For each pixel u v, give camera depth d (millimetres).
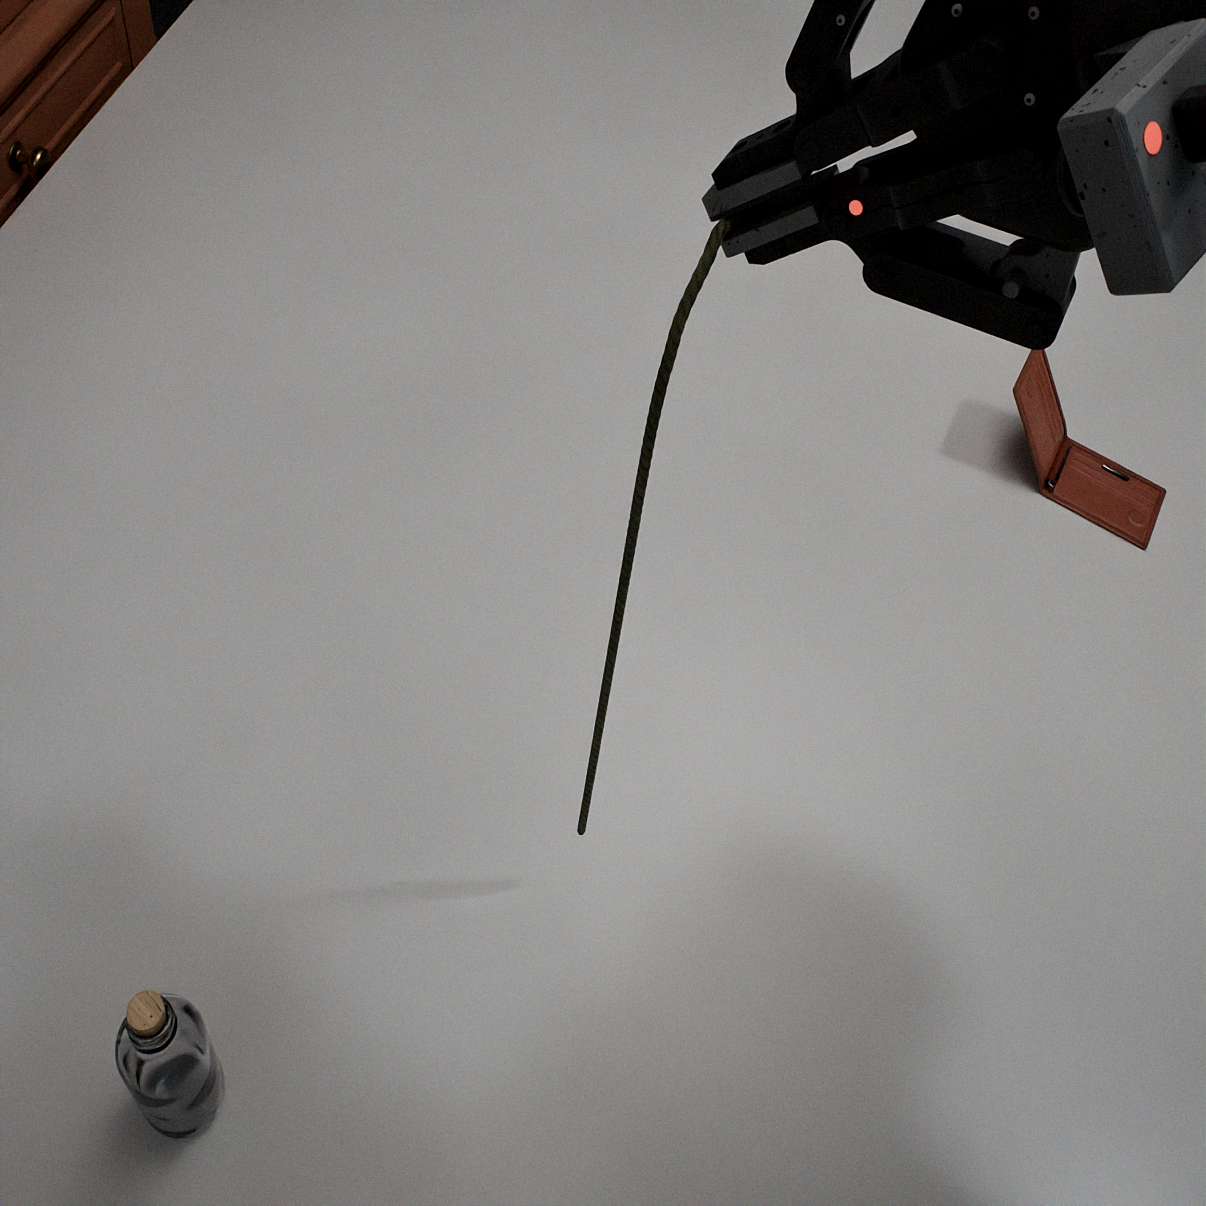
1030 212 343
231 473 801
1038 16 313
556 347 891
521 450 837
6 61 979
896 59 356
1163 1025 669
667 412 869
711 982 656
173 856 662
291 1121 598
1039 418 851
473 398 857
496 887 671
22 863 651
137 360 843
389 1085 611
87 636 727
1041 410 854
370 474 812
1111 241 253
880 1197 608
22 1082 594
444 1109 608
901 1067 643
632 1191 597
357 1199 583
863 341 927
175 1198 575
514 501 813
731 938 669
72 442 800
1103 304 977
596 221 968
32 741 688
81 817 668
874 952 674
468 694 732
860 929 680
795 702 753
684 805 708
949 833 717
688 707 743
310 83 1021
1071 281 364
